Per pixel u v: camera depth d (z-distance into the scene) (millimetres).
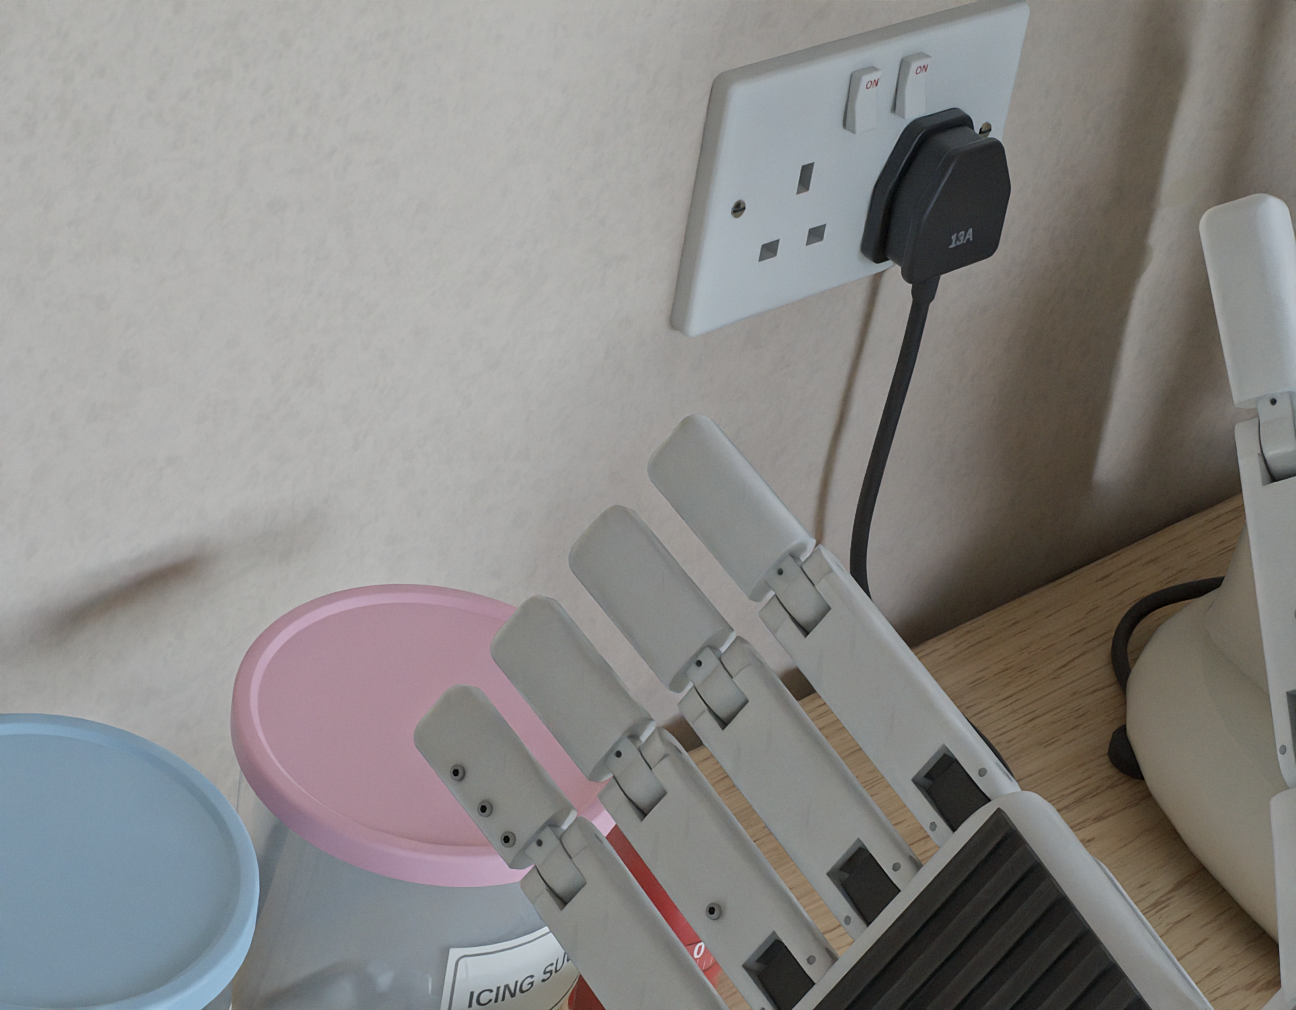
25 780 859
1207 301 1319
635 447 1097
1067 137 1190
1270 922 1124
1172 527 1344
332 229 946
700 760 1168
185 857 847
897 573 1251
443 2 933
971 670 1239
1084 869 512
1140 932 506
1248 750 1164
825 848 537
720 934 542
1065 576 1302
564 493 1082
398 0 920
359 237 956
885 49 1074
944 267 1115
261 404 960
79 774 865
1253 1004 1114
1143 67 1204
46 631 941
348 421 991
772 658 1218
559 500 1082
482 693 576
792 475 1170
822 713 1202
